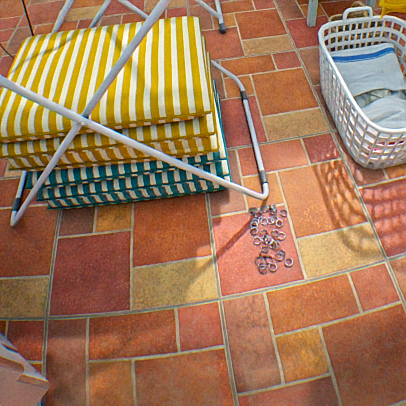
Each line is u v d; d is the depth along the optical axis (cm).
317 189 107.4
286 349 74.1
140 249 93.3
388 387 65.7
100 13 109.0
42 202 103.0
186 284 86.3
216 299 83.7
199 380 68.7
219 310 81.5
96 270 88.2
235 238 96.1
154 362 71.5
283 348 74.3
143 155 89.2
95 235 95.9
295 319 79.5
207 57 117.5
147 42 99.3
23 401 52.6
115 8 187.2
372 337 75.1
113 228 97.7
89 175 91.2
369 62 136.0
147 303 82.3
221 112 127.5
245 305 82.3
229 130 125.6
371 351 72.6
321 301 82.6
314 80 144.2
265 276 87.9
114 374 68.6
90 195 96.2
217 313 80.8
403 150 105.0
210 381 68.6
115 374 68.6
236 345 75.0
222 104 135.0
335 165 113.8
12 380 45.1
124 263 90.1
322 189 107.4
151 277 87.5
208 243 95.0
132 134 84.6
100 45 98.2
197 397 65.7
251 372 70.3
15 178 109.2
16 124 77.3
